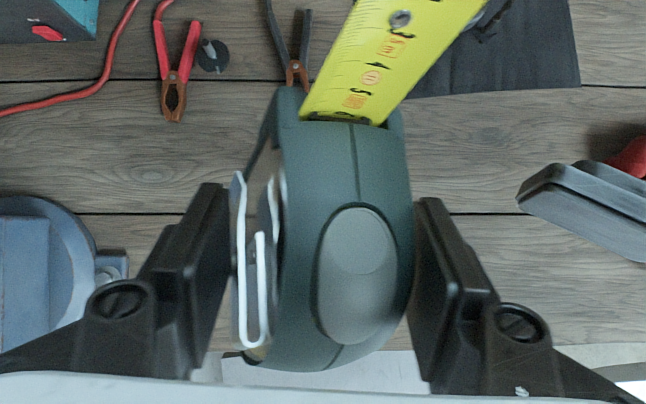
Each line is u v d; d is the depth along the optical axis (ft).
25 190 1.499
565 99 1.559
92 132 1.517
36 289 1.313
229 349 1.479
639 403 0.218
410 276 0.347
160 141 1.520
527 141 1.546
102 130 1.518
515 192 1.533
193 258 0.279
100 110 1.522
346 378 3.563
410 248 0.345
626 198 0.299
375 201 0.332
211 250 0.319
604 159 1.542
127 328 0.228
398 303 0.348
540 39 1.569
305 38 1.492
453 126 1.544
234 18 1.553
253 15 1.555
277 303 0.329
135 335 0.224
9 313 1.178
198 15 1.551
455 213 1.625
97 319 0.232
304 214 0.315
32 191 1.499
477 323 0.274
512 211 1.530
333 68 0.311
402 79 0.331
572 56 1.568
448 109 1.548
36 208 1.428
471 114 1.548
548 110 1.555
